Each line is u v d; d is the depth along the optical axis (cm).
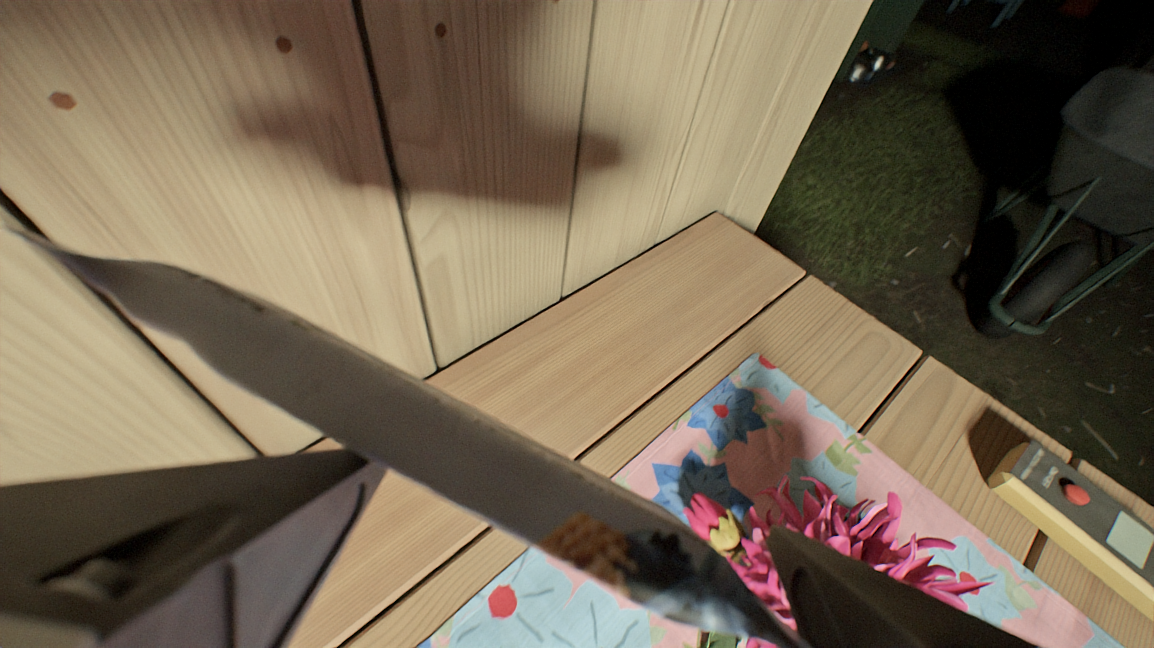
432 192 28.1
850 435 39.7
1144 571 32.4
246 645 5.6
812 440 39.0
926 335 166.2
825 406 41.4
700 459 37.0
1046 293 141.0
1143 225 140.7
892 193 220.8
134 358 22.7
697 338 44.7
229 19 17.1
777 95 49.7
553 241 39.6
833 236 196.2
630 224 46.5
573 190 37.7
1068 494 35.1
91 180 17.4
